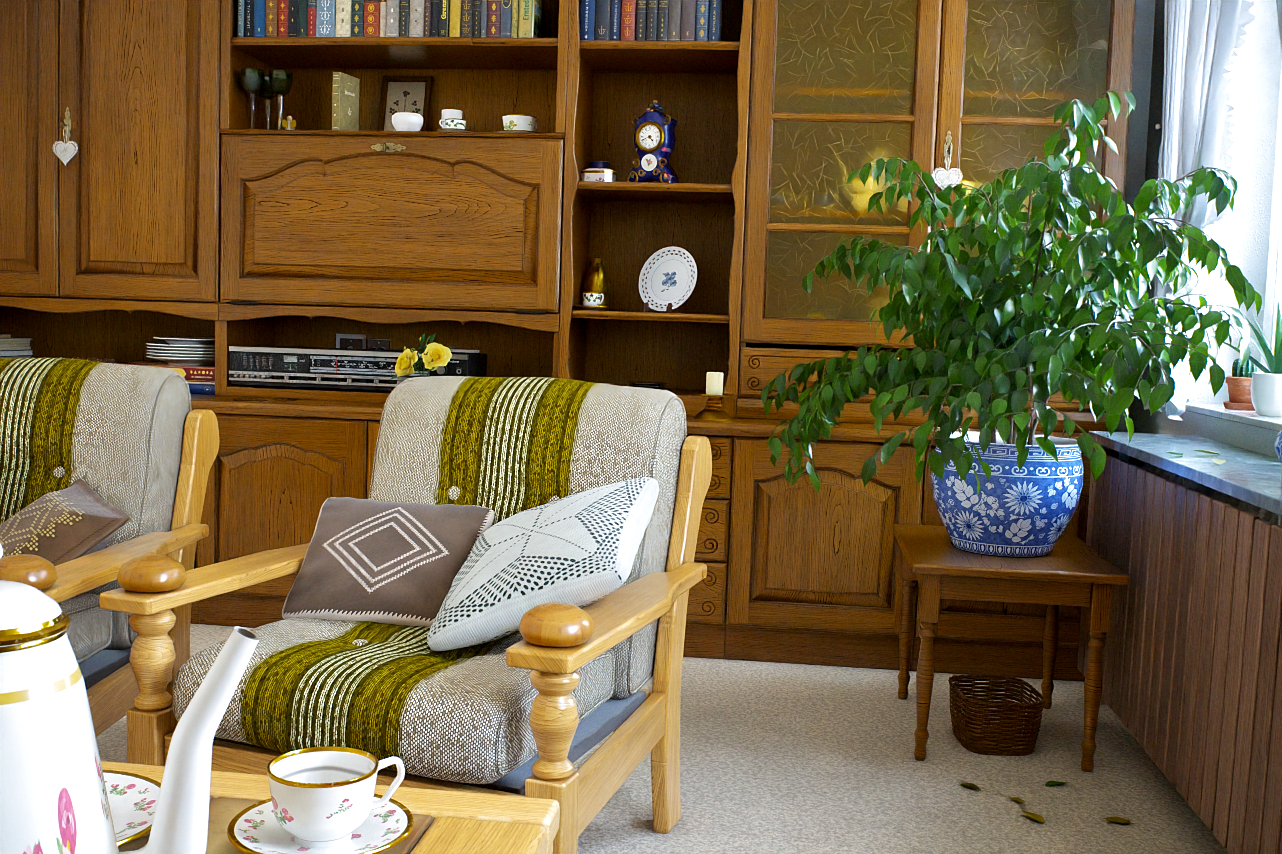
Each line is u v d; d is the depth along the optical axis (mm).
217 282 4017
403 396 2574
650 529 2372
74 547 2344
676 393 4005
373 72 4282
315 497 3867
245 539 3907
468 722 1834
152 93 3983
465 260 3908
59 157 4044
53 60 4012
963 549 3053
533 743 1941
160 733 2061
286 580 3902
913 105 3707
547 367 4299
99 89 4003
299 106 4323
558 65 3820
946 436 2705
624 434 2390
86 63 4007
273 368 4046
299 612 2282
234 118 4023
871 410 2877
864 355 3213
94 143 4021
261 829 1019
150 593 2031
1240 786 2196
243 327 4166
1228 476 2385
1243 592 2229
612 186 3846
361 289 3955
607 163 4119
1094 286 2823
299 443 3857
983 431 2516
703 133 4166
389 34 3915
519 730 1889
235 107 4026
